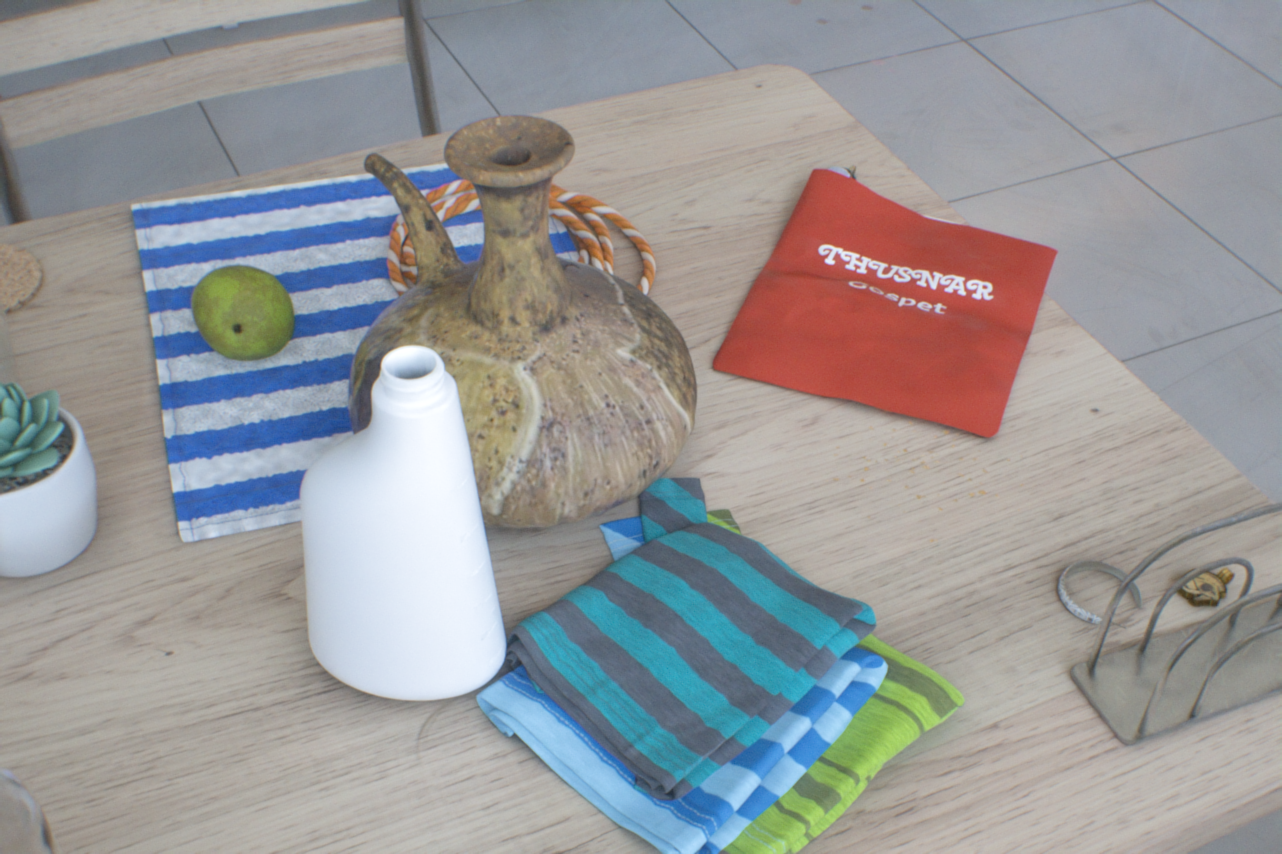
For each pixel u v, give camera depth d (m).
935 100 2.713
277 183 1.100
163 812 0.723
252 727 0.760
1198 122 2.704
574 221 1.053
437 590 0.715
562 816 0.732
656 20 2.874
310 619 0.758
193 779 0.736
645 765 0.733
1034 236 2.426
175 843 0.711
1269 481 2.042
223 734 0.756
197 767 0.741
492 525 0.827
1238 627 0.834
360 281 1.016
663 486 0.893
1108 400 0.973
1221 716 0.795
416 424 0.652
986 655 0.817
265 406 0.923
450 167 0.760
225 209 1.068
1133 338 2.250
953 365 0.971
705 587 0.799
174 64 1.451
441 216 1.063
